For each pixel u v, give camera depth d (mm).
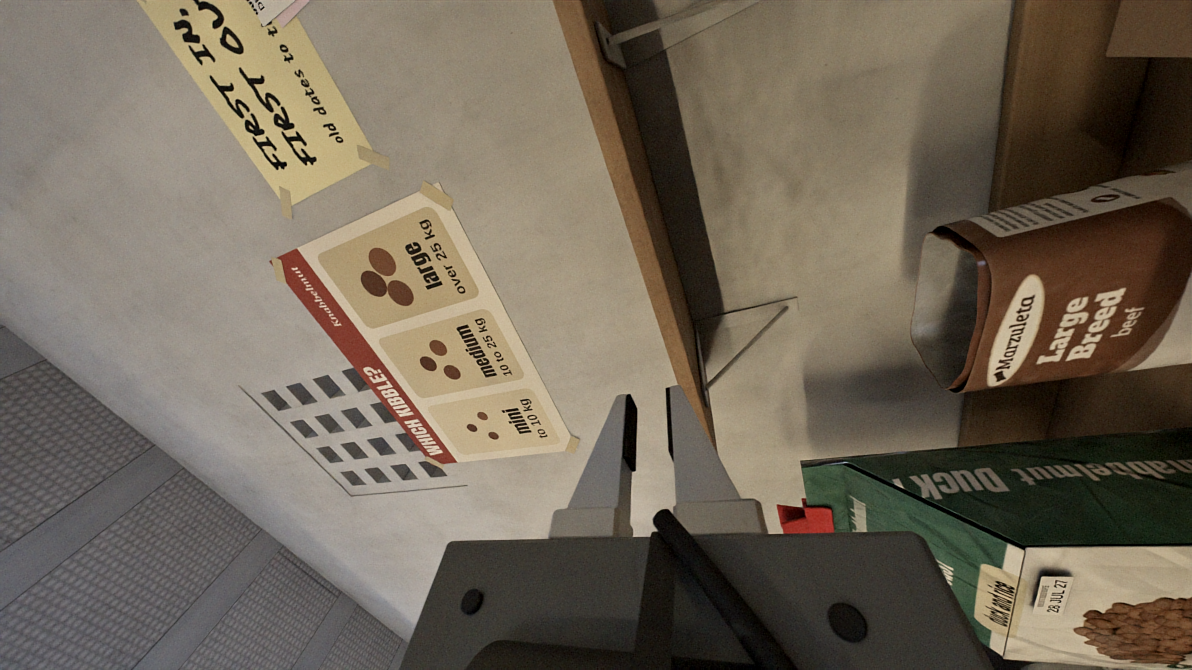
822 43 376
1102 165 363
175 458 1230
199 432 1098
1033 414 514
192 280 752
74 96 582
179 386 982
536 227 543
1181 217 241
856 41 370
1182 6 200
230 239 674
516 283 601
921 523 398
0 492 941
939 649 64
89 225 728
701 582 80
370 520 1182
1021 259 269
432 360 732
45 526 987
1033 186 382
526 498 932
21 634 926
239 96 524
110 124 595
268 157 567
